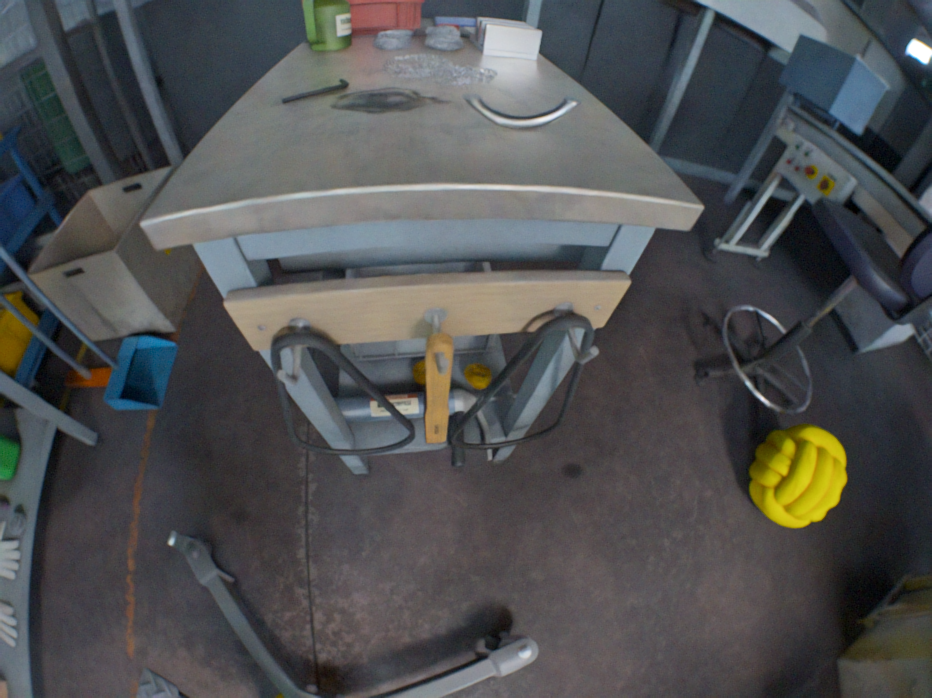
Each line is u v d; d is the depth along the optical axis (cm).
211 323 110.9
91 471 75.1
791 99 129.5
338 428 59.4
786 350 98.4
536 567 81.2
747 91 152.9
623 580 79.8
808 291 163.6
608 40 134.0
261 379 101.9
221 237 21.4
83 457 76.6
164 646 54.9
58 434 77.9
